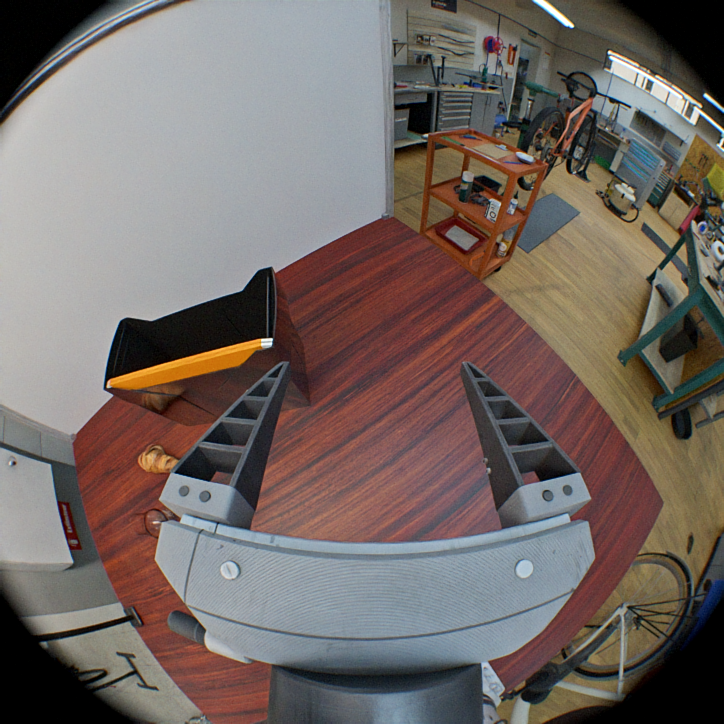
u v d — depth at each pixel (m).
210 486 0.074
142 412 0.566
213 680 0.220
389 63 0.380
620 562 0.301
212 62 0.223
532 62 2.310
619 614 0.375
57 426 0.453
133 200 0.336
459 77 2.258
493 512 0.431
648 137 1.823
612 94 1.816
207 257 0.562
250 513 0.083
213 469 0.098
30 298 0.248
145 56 0.132
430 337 0.618
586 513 0.391
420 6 1.137
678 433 0.945
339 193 0.666
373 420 0.539
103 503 0.437
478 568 0.051
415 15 1.246
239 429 0.105
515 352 0.586
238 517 0.074
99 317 0.432
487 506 0.439
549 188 2.336
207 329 0.485
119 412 0.568
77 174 0.206
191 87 0.243
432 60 1.833
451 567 0.052
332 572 0.053
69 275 0.313
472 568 0.051
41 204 0.175
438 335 0.619
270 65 0.289
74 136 0.150
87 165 0.211
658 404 1.086
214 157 0.392
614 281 1.642
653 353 1.085
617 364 1.306
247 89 0.311
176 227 0.450
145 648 0.544
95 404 0.552
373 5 0.228
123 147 0.244
